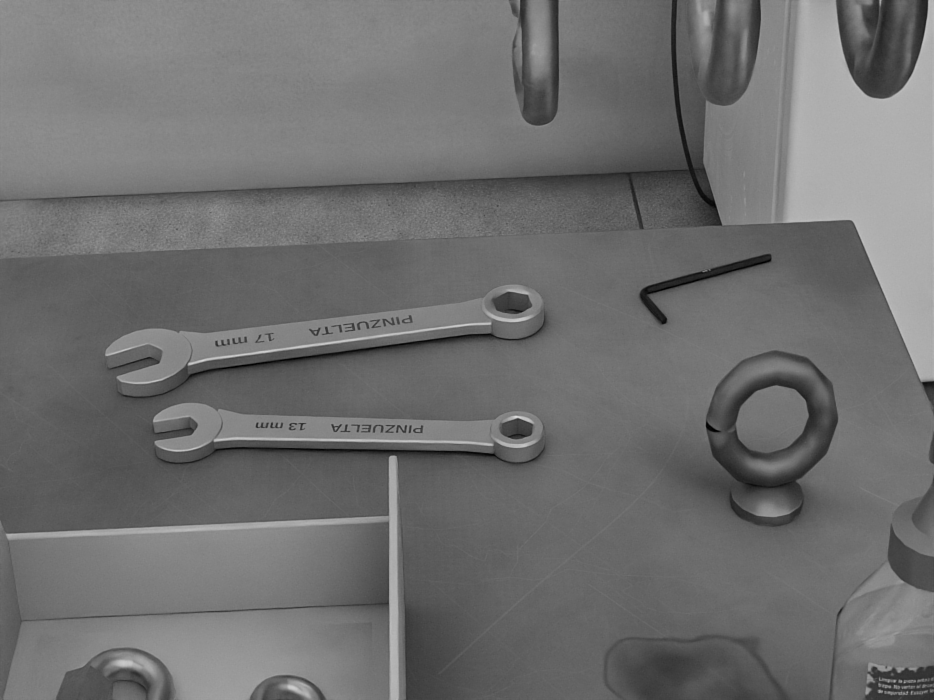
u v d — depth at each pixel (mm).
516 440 745
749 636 659
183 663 650
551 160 2604
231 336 818
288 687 626
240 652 653
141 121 2555
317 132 2572
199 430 762
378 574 666
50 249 2489
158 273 878
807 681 639
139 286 869
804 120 1934
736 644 655
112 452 761
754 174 2158
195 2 2478
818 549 697
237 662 649
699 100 2569
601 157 2604
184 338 817
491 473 742
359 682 639
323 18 2494
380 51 2519
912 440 752
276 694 624
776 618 666
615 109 2571
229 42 2506
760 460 709
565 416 773
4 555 646
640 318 833
